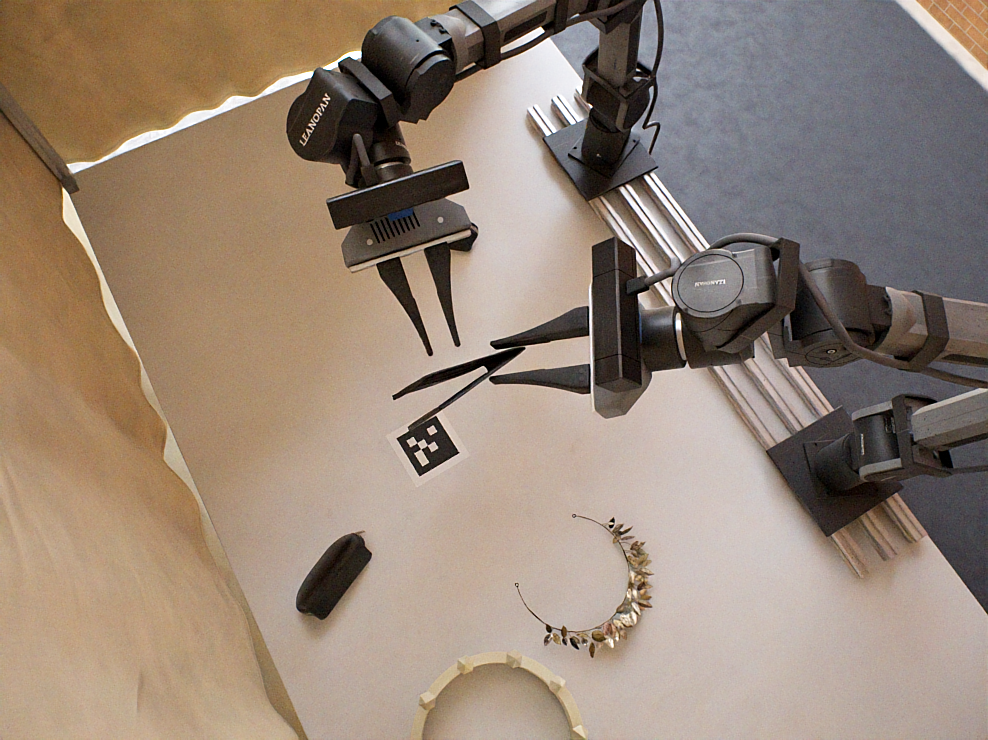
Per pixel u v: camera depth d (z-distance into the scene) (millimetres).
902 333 568
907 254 2040
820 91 2237
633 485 1027
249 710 811
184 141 1206
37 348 719
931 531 1764
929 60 2298
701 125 2174
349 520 996
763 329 551
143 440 953
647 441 1050
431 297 1120
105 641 548
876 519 1000
